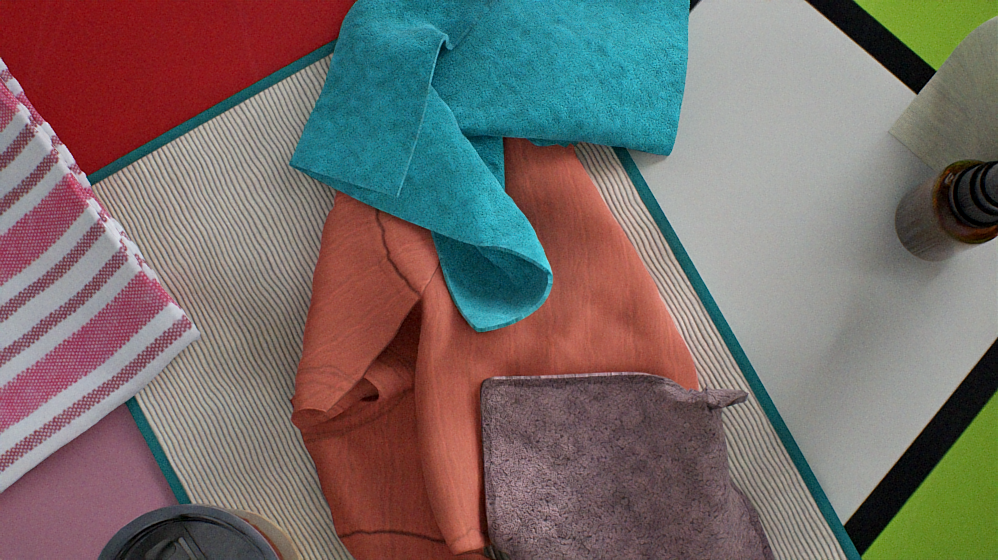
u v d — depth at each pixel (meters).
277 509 0.742
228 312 0.752
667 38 0.764
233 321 0.752
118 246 0.729
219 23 0.771
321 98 0.758
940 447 0.747
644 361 0.733
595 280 0.738
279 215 0.758
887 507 0.743
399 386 0.730
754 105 0.766
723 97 0.767
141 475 0.746
